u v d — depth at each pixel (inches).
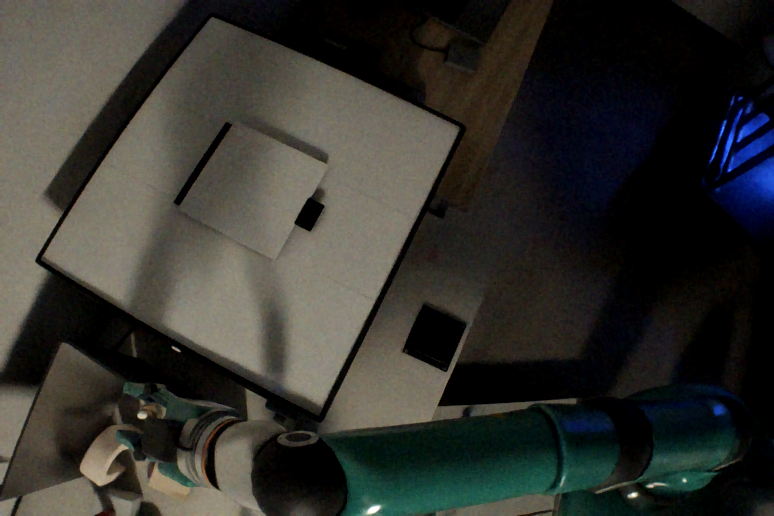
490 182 76.77
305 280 23.19
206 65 25.40
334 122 25.38
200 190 23.42
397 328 39.11
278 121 25.04
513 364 70.11
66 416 27.13
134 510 31.71
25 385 29.02
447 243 41.35
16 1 15.84
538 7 49.93
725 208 68.32
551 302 73.11
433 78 45.72
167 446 15.40
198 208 23.19
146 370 32.14
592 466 15.37
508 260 73.94
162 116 24.38
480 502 14.61
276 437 14.91
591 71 85.33
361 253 23.83
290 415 22.73
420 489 13.75
